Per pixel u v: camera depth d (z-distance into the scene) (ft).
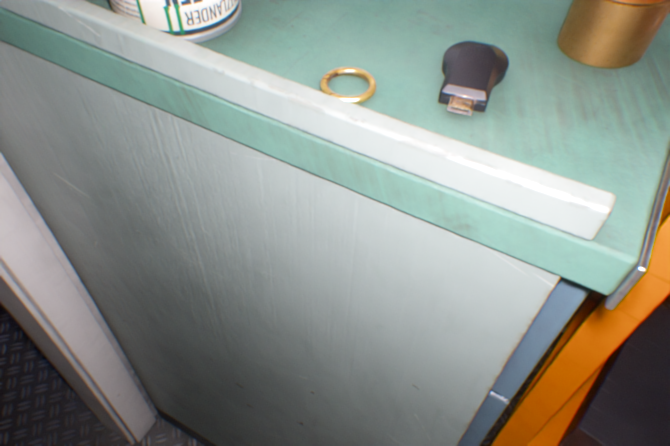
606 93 1.057
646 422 2.655
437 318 1.179
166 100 1.121
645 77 1.089
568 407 3.027
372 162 0.932
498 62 1.059
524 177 0.803
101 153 1.465
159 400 3.316
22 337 4.045
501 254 0.942
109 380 2.941
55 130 1.509
